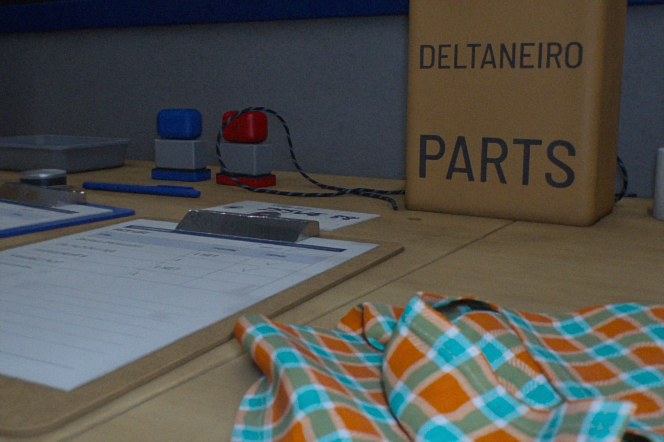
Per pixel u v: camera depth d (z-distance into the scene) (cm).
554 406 25.2
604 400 19.6
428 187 65.1
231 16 94.6
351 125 89.6
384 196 71.7
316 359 27.4
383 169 88.4
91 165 93.0
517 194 61.2
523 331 28.7
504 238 54.6
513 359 26.9
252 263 45.0
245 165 79.8
